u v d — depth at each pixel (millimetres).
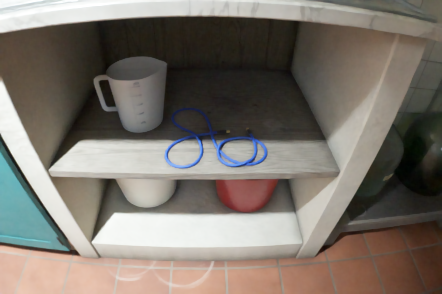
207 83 966
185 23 938
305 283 900
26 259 909
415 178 1079
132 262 950
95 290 854
